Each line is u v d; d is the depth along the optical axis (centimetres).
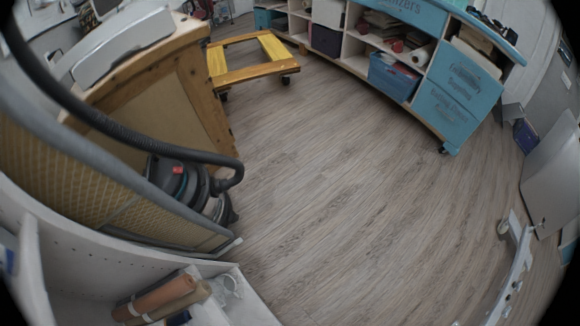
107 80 38.0
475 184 87.0
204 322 27.0
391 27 108.9
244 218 90.6
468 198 82.9
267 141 116.1
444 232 75.2
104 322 17.4
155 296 27.0
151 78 50.3
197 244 59.9
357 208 89.8
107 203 22.0
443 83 76.3
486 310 36.0
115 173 19.0
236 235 85.9
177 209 34.9
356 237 81.8
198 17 141.2
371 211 88.2
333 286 69.9
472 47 51.9
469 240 68.3
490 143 104.0
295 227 87.0
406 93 105.0
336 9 106.8
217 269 57.5
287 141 115.2
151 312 26.9
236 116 129.8
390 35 110.4
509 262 47.0
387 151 107.2
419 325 49.5
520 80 82.8
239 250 81.7
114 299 25.9
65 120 32.1
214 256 76.2
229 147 100.3
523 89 82.7
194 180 60.4
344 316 60.9
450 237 72.8
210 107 75.3
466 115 71.8
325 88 141.9
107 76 39.5
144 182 25.9
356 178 99.1
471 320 37.6
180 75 57.1
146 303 25.6
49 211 8.4
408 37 98.4
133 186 22.8
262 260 78.9
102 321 17.0
